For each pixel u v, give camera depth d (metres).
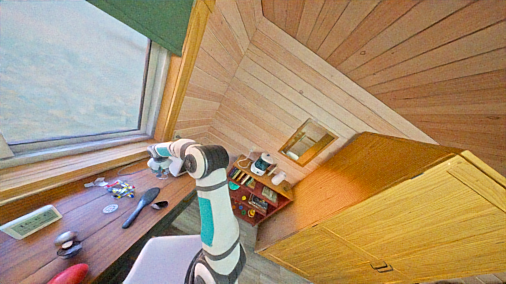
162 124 0.760
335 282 1.239
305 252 1.100
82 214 0.441
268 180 1.261
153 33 0.416
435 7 0.375
